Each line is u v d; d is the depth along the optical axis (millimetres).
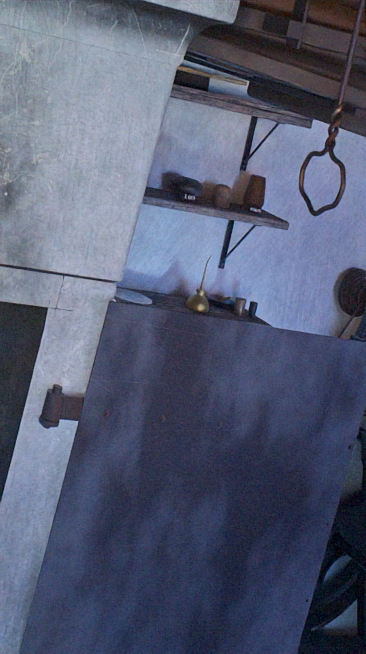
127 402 1839
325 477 2101
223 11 1735
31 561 1840
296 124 3775
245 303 3842
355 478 4357
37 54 1691
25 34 1678
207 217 3915
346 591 4285
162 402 1875
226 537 2007
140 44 1744
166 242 3872
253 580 2062
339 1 2035
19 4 1658
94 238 1779
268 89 2464
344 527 4147
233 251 3977
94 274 1790
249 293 4032
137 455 1871
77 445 1807
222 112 3865
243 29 2079
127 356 1820
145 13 1720
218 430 1948
